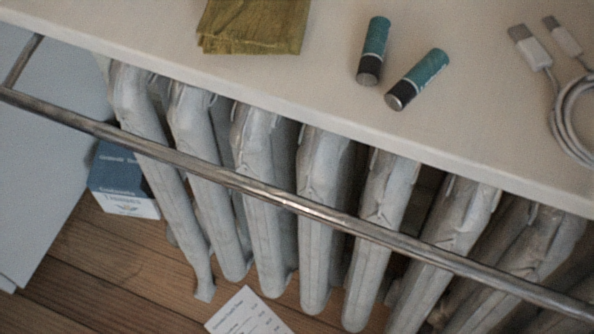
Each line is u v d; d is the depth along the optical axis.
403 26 0.433
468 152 0.380
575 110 0.390
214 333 1.067
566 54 0.408
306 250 0.702
